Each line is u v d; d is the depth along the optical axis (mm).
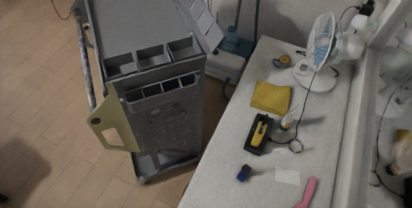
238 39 2154
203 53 984
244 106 1119
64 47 2320
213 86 2121
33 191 1610
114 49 1033
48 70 2164
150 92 979
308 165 976
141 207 1577
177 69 953
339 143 1033
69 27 2471
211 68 2066
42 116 1913
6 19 2509
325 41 1044
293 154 1000
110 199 1597
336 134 1055
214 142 1018
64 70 2169
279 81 1204
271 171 959
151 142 1304
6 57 2231
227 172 952
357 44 1009
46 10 2604
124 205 1580
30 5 2641
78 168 1701
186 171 1712
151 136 1258
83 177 1669
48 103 1979
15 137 1812
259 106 1119
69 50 2301
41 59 2230
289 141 1024
